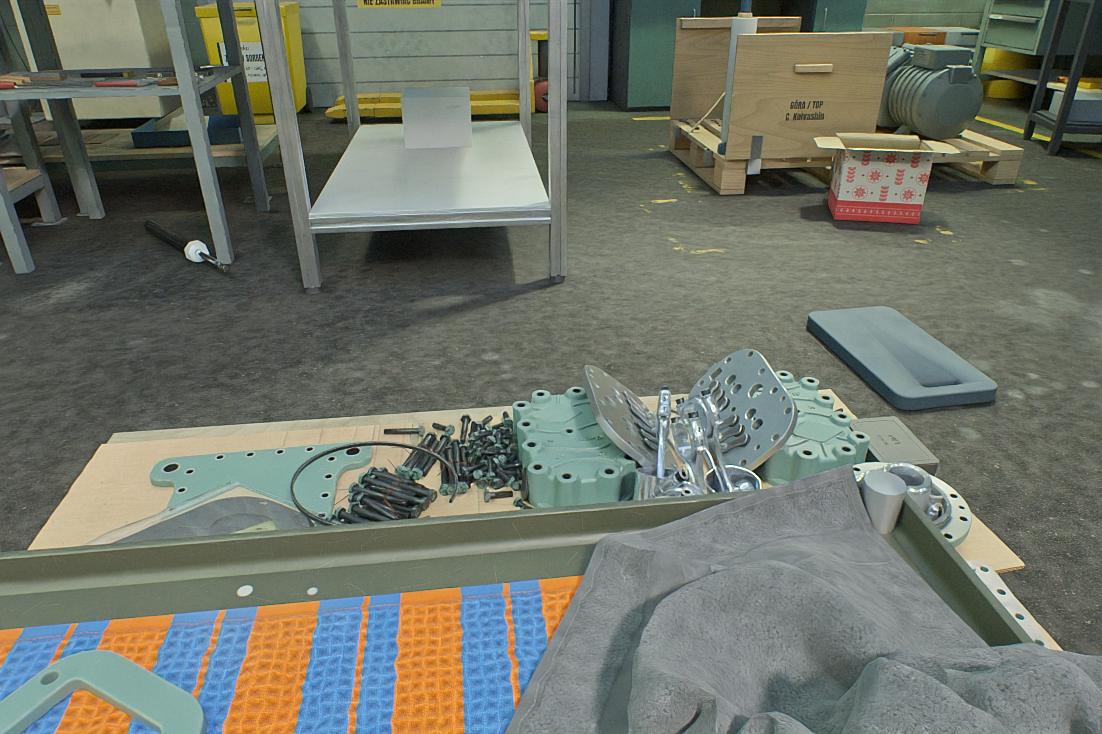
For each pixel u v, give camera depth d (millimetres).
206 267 2331
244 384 1691
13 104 2524
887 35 2781
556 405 1205
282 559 441
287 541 436
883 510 457
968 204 2892
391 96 4659
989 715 268
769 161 2974
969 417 1559
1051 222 2696
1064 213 2790
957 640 387
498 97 4729
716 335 1900
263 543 434
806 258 2380
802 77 2816
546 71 4546
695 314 2011
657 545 449
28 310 2052
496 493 1087
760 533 457
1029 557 1195
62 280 2243
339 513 1003
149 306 2072
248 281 2229
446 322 1973
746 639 368
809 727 341
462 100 2660
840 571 415
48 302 2100
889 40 2791
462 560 446
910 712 274
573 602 406
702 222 2704
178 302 2095
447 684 366
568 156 3601
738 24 2772
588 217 2760
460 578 433
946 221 2708
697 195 3009
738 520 460
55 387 1682
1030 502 1315
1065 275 2248
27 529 1262
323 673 372
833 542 451
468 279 2235
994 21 4565
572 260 2371
